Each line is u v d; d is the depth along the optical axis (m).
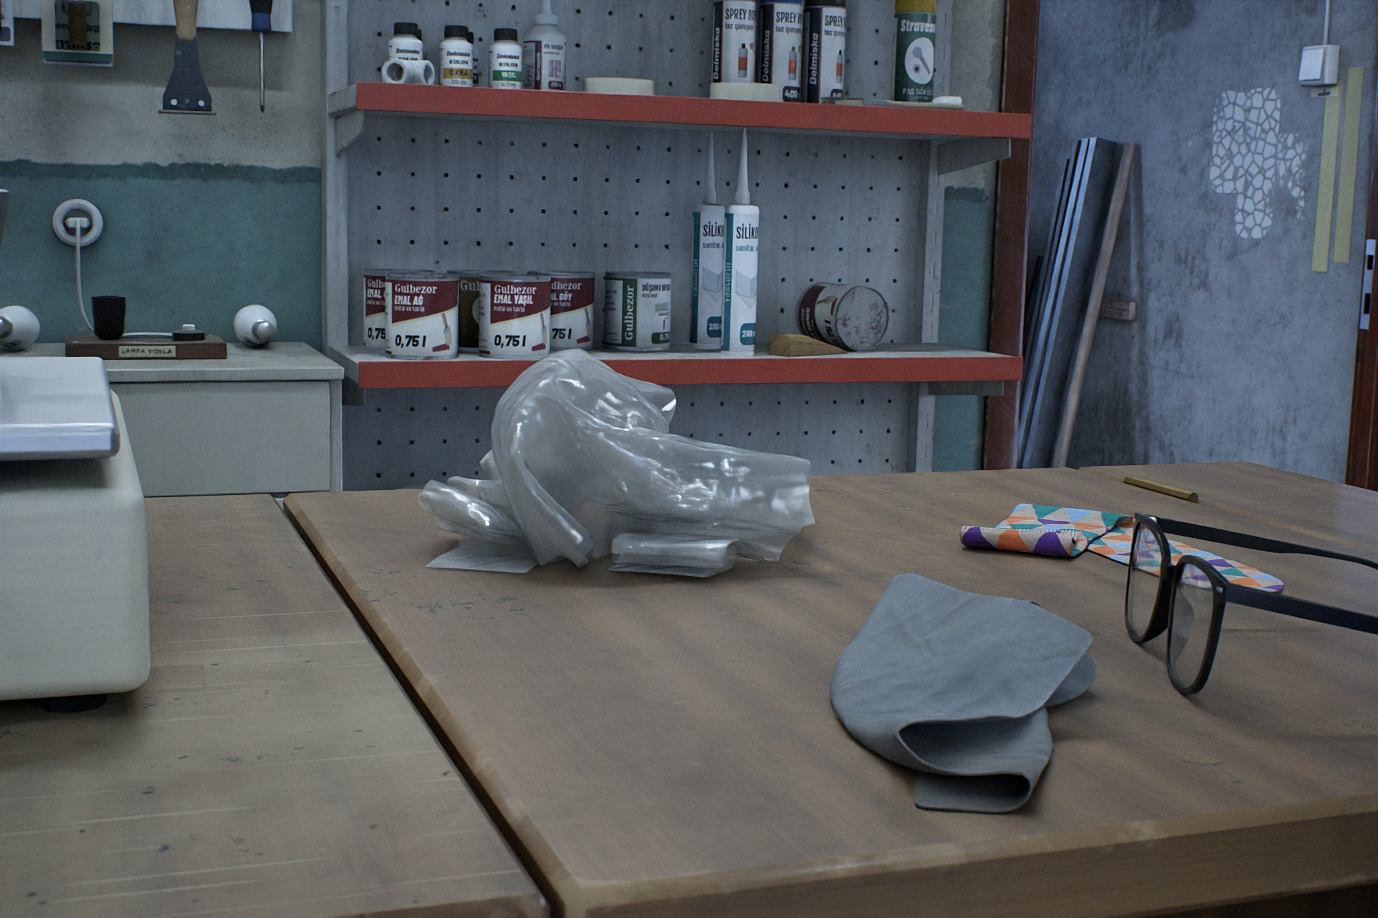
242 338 2.382
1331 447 3.563
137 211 2.410
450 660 0.651
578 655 0.663
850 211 2.750
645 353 2.463
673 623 0.717
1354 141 3.472
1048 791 0.520
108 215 2.398
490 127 2.531
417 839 0.468
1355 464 3.441
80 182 2.379
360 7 2.441
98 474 0.586
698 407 2.710
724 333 2.445
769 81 2.557
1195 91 3.961
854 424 2.809
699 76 2.630
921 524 0.958
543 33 2.404
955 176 2.844
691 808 0.498
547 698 0.604
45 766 0.519
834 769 0.535
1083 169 4.286
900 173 2.771
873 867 0.464
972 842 0.477
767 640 0.693
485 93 2.234
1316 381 3.601
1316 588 0.817
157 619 0.701
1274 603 0.595
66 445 0.550
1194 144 3.970
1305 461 3.639
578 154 2.583
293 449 2.153
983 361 2.530
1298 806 0.514
